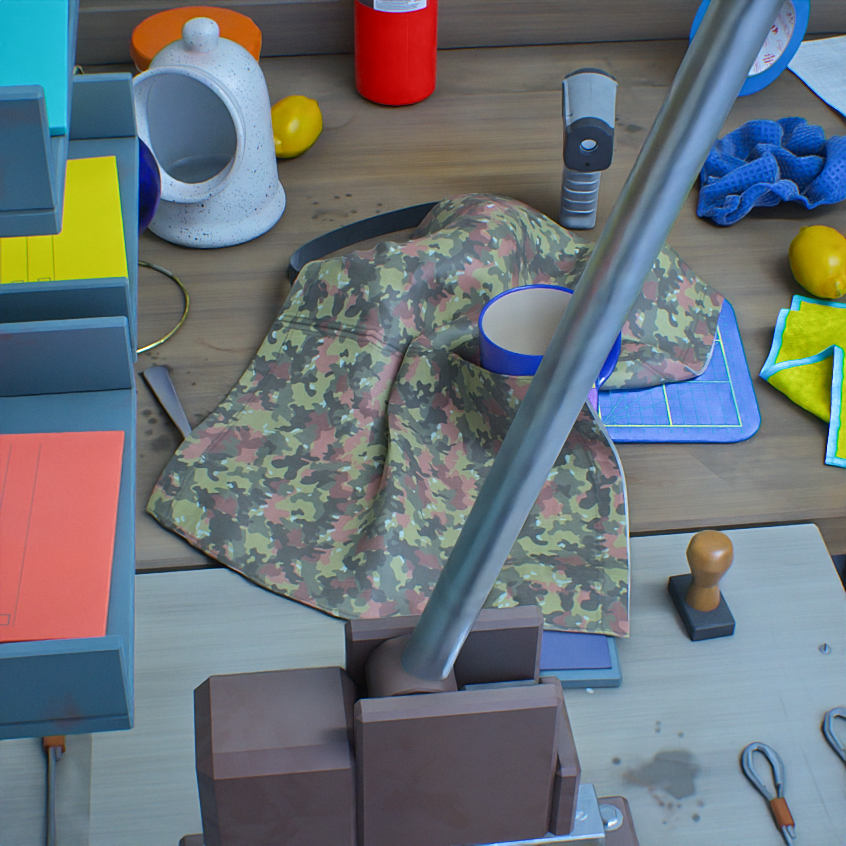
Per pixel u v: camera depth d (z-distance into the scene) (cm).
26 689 52.7
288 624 107.0
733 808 96.7
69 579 58.1
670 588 109.1
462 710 73.1
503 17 162.8
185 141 142.7
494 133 152.6
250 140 133.8
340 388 122.2
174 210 136.3
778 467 119.0
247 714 75.7
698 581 105.6
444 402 119.9
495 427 116.5
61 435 63.8
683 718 101.7
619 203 60.6
